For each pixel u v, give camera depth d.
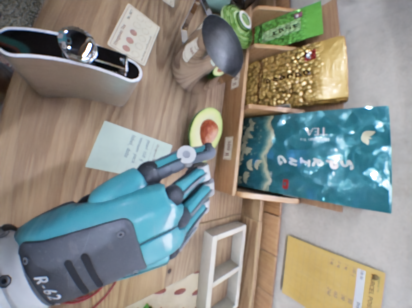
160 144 0.237
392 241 0.199
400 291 0.179
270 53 0.315
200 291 0.278
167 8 0.243
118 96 0.160
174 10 0.252
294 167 0.254
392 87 0.225
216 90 0.325
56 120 0.152
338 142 0.222
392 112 0.222
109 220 0.054
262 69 0.324
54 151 0.151
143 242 0.060
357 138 0.208
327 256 0.254
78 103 0.166
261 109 0.286
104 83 0.131
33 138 0.139
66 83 0.126
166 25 0.242
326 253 0.256
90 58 0.097
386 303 0.187
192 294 0.276
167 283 0.242
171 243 0.068
